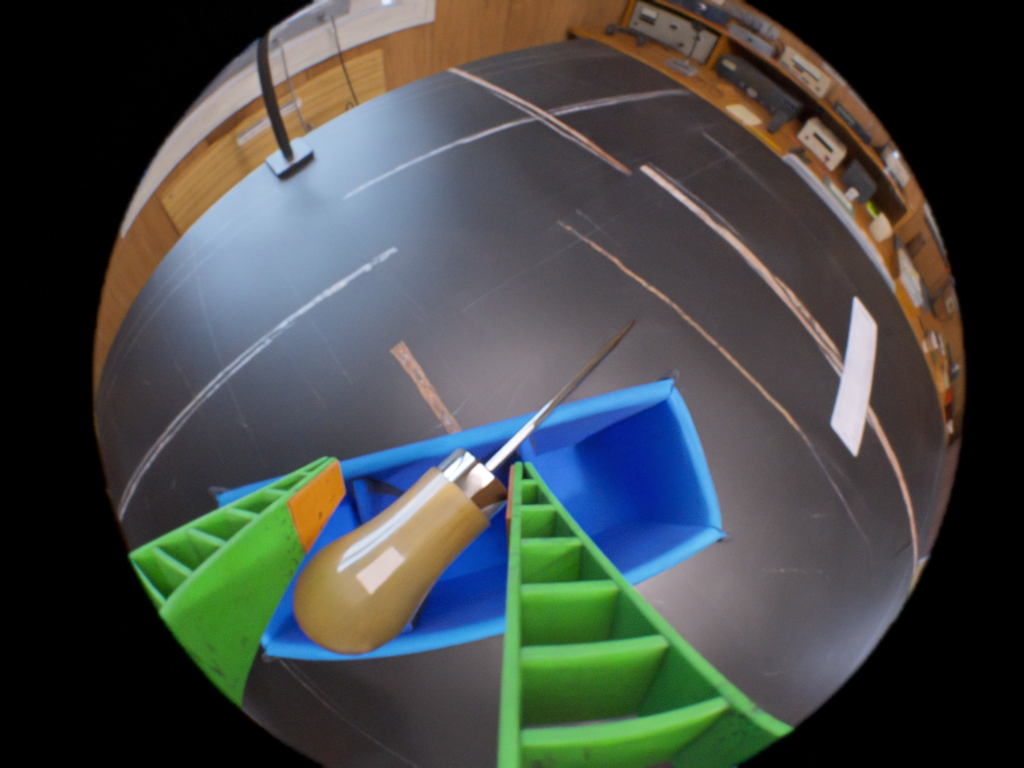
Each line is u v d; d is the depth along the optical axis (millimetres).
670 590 290
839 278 459
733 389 359
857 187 867
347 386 308
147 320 287
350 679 226
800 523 323
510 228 380
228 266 325
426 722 222
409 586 75
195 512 244
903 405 412
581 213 400
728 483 327
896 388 418
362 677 230
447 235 367
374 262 348
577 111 472
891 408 401
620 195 419
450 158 405
